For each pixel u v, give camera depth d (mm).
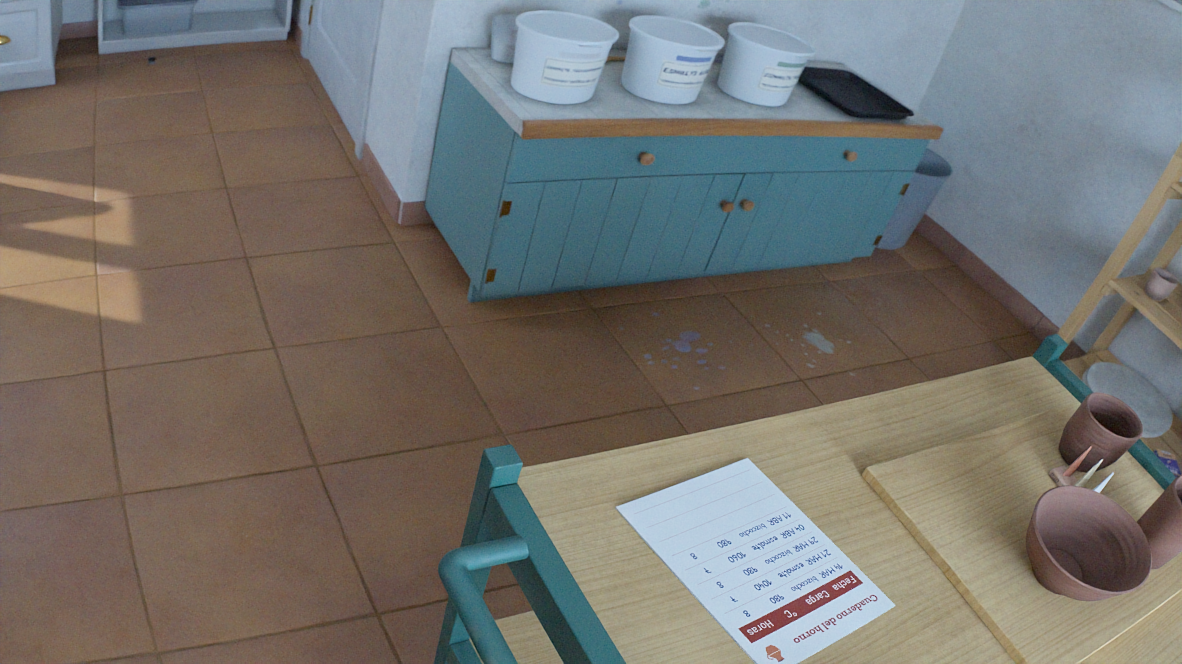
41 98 2802
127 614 1388
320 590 1531
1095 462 851
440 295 2288
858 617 693
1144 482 886
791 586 710
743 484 797
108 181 2439
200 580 1486
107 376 1832
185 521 1582
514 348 2176
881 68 2773
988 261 2852
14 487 1535
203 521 1593
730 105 2141
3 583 1359
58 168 2451
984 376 1013
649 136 2017
